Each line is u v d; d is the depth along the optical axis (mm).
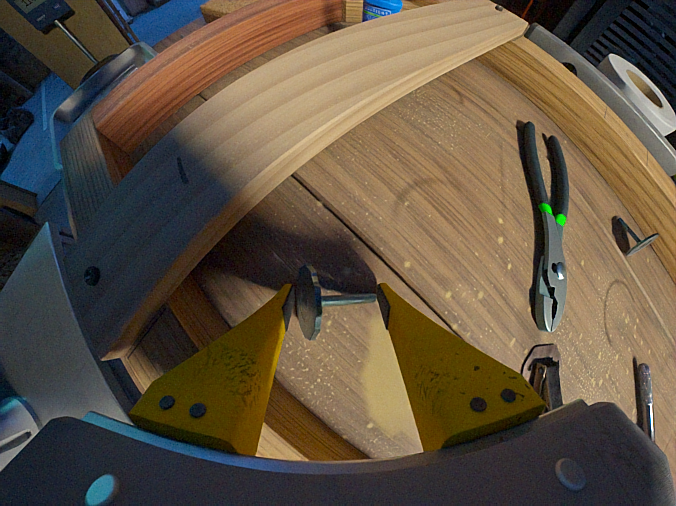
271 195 144
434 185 148
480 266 137
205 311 114
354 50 101
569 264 139
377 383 121
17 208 810
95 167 102
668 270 137
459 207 145
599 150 149
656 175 116
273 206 143
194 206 78
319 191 145
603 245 144
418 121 161
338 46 102
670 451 93
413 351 68
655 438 98
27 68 1211
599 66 171
